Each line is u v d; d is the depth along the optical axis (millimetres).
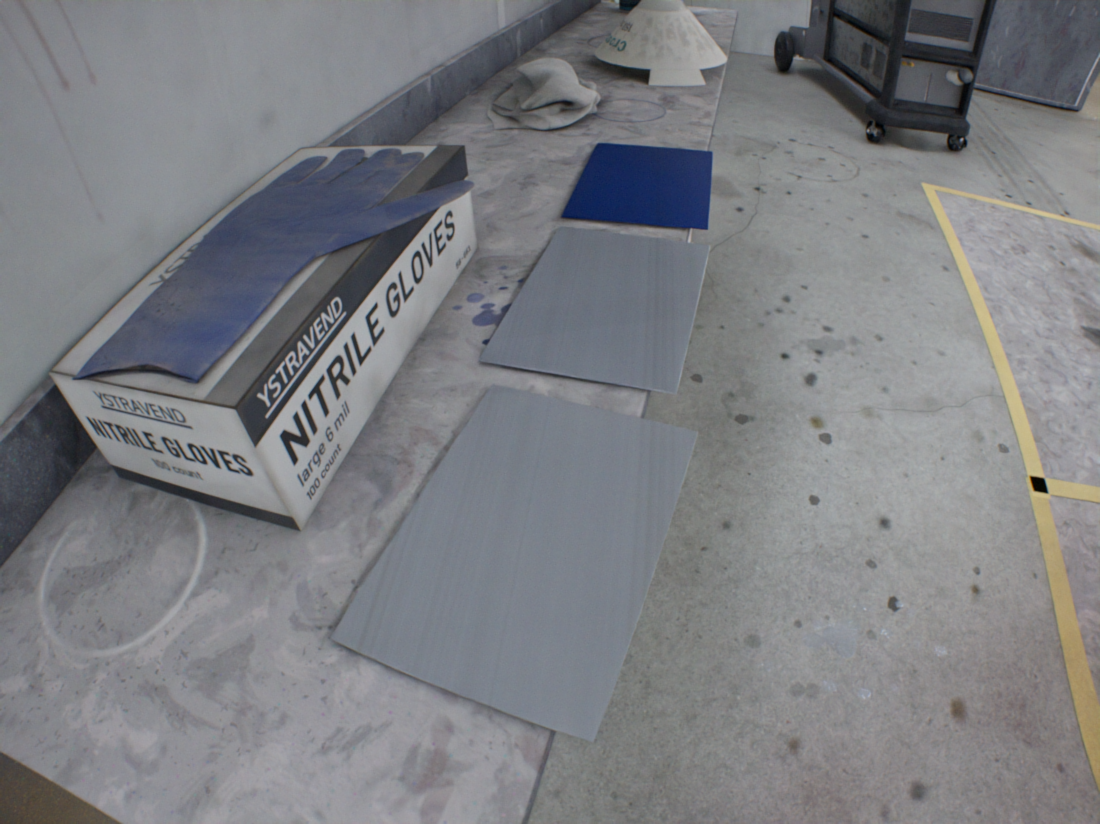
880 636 711
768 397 1026
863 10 1790
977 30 1555
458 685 211
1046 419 953
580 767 628
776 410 1004
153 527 266
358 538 261
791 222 1457
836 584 771
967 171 1745
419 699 210
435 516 265
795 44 2367
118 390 227
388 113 544
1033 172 1788
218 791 181
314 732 200
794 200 1544
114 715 198
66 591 238
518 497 271
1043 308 1196
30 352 274
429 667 216
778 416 994
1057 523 797
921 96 1742
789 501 872
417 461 291
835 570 786
